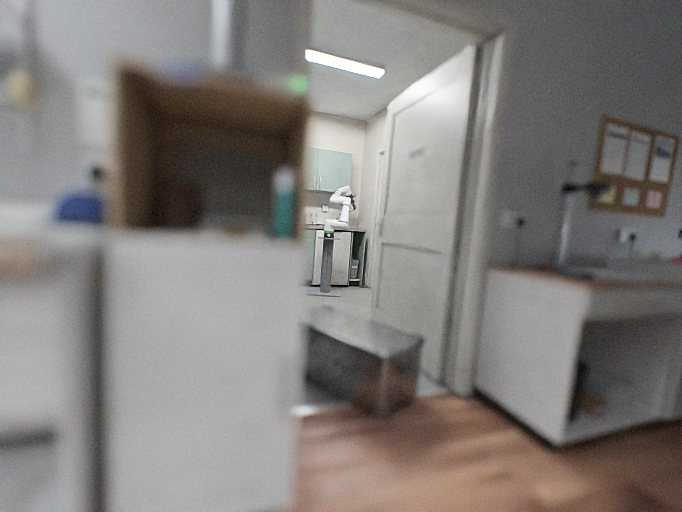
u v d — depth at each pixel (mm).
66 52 1049
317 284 4556
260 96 855
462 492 1156
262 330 877
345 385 1679
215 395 856
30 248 513
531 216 1844
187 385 828
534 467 1309
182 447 844
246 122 1102
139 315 769
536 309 1472
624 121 1986
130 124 823
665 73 2084
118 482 801
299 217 961
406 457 1311
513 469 1289
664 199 2235
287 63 1286
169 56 1147
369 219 4851
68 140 1080
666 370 1585
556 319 1381
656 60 2038
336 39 2905
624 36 1913
